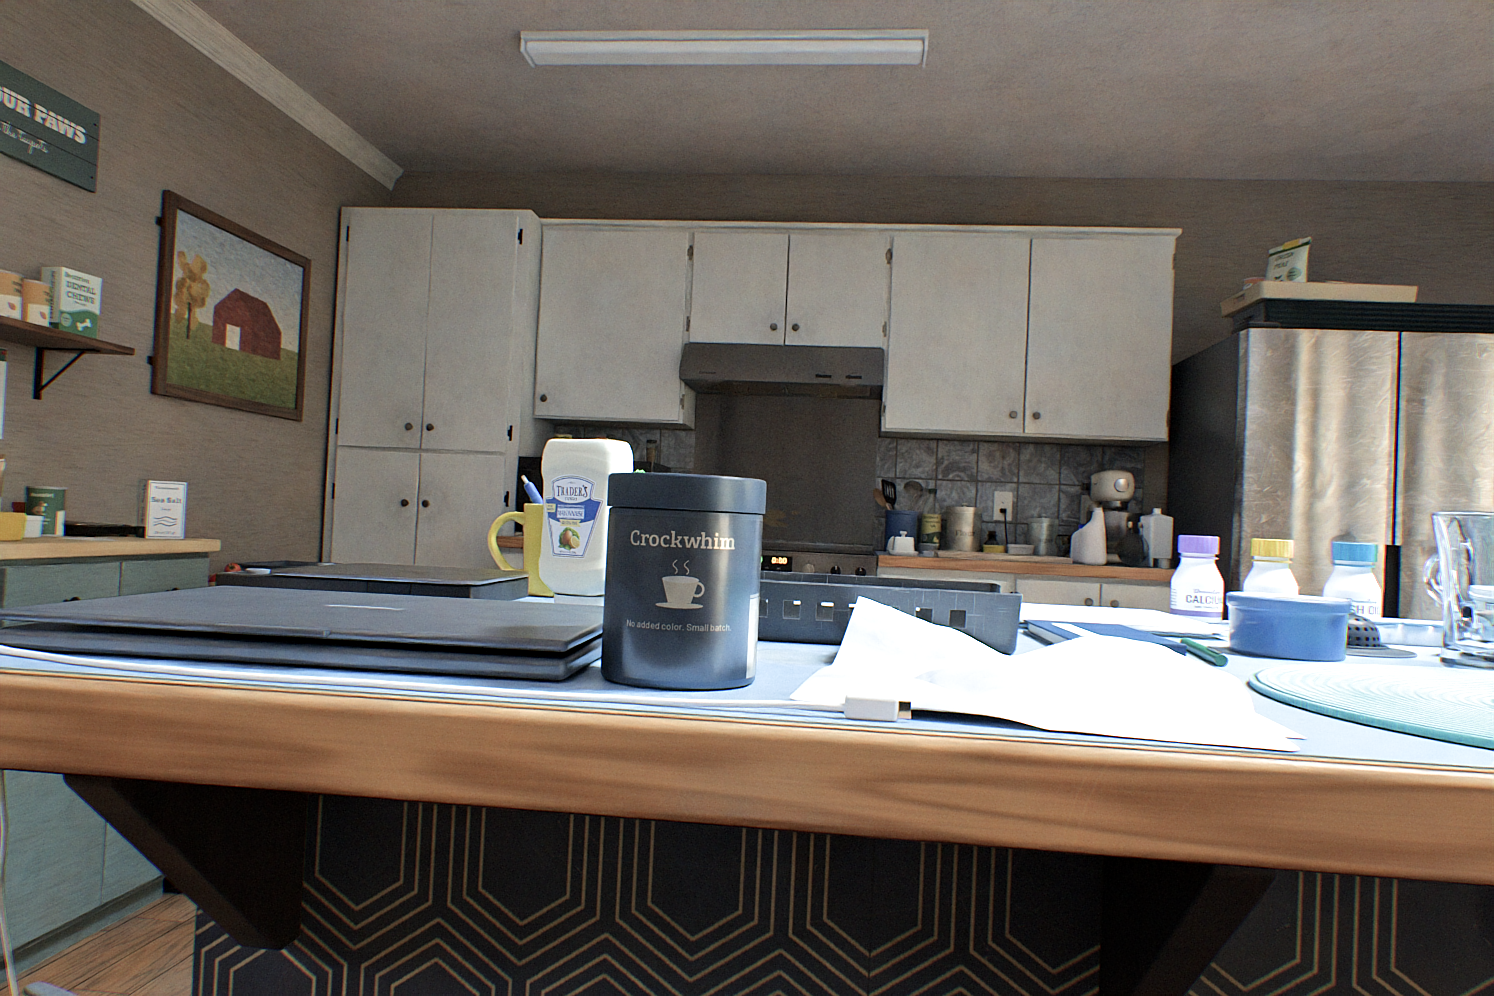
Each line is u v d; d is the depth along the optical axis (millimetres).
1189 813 422
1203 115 3504
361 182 4207
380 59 3367
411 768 457
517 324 3930
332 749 461
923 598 744
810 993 751
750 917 758
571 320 4037
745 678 540
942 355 3881
